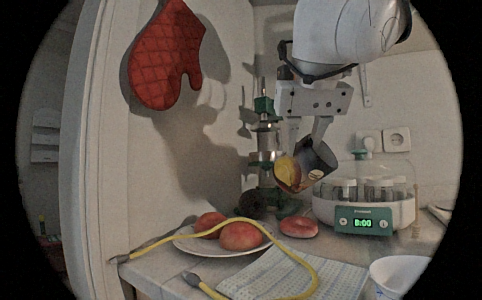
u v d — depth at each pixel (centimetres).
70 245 31.1
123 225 32.4
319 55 22.3
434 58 51.3
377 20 16.3
